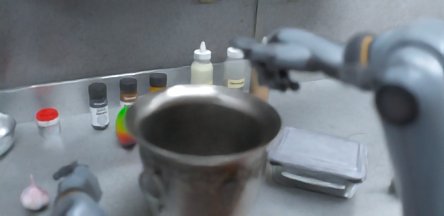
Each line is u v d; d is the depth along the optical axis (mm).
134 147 901
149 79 1006
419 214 331
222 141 680
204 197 514
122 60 1040
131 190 756
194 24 1093
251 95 640
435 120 290
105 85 931
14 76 914
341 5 1305
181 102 644
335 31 1341
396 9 1443
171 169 500
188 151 690
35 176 758
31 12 871
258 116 609
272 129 554
